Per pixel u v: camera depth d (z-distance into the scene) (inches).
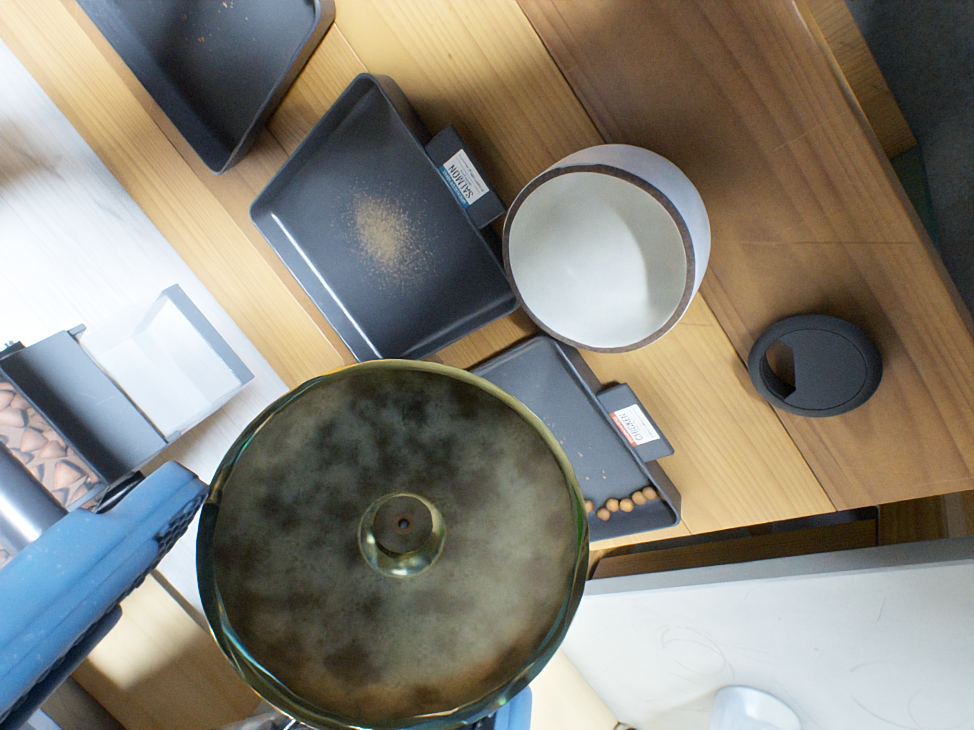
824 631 23.48
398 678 5.68
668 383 18.12
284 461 6.62
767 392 15.81
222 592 5.48
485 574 6.40
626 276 16.31
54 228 24.02
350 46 17.30
